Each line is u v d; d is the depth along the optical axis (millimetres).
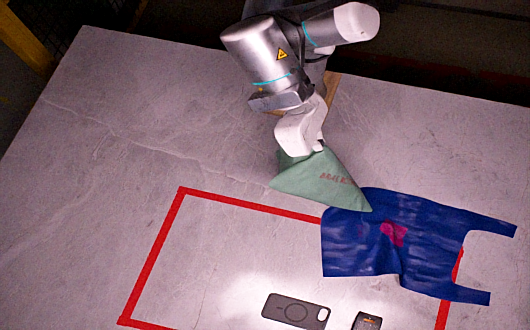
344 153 1478
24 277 1364
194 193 1441
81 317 1324
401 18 2663
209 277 1355
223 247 1384
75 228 1410
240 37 893
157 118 1530
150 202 1434
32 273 1367
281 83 949
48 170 1475
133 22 2530
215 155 1483
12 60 2611
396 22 2655
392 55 2582
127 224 1412
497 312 1310
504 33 2619
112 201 1437
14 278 1363
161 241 1393
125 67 1597
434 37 2617
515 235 1382
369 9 913
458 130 1498
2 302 1341
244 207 1424
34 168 1478
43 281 1359
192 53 1611
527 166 1454
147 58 1607
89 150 1495
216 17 2686
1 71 2588
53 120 1533
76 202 1438
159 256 1378
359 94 1548
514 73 2532
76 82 1580
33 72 2582
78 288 1351
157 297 1339
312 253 1374
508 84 2510
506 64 2552
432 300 1324
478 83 2515
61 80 1584
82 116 1537
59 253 1386
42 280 1360
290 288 1341
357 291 1335
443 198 1424
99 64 1602
